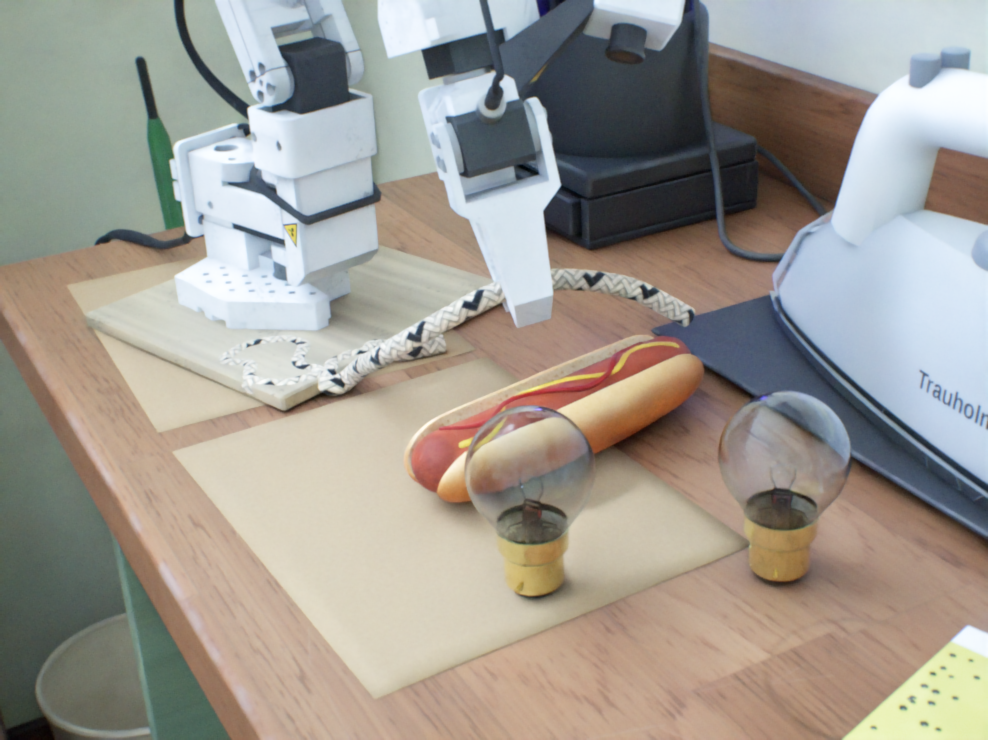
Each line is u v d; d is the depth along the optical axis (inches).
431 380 26.57
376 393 26.21
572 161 32.11
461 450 22.00
